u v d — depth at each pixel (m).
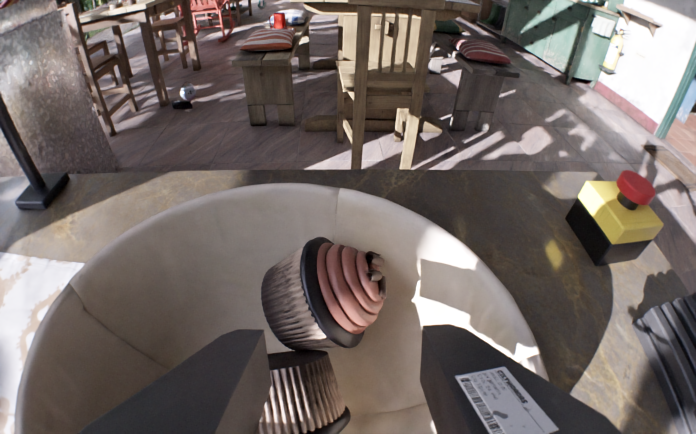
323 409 0.125
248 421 0.080
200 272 0.197
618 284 0.239
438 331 0.102
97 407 0.119
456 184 0.346
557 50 2.912
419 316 0.184
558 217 0.309
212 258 0.201
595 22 2.361
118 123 1.917
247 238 0.209
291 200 0.205
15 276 0.214
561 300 0.231
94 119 1.239
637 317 0.210
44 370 0.101
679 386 0.139
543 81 2.857
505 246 0.278
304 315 0.151
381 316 0.198
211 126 1.863
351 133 1.452
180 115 1.982
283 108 1.799
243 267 0.209
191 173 0.346
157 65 1.912
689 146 2.118
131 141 1.731
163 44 2.852
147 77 2.606
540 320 0.218
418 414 0.154
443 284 0.173
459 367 0.081
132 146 1.688
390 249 0.197
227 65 2.761
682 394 0.134
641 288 0.233
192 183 0.333
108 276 0.152
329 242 0.190
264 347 0.106
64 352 0.116
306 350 0.170
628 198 0.232
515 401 0.063
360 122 1.284
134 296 0.165
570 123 2.139
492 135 1.891
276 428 0.113
